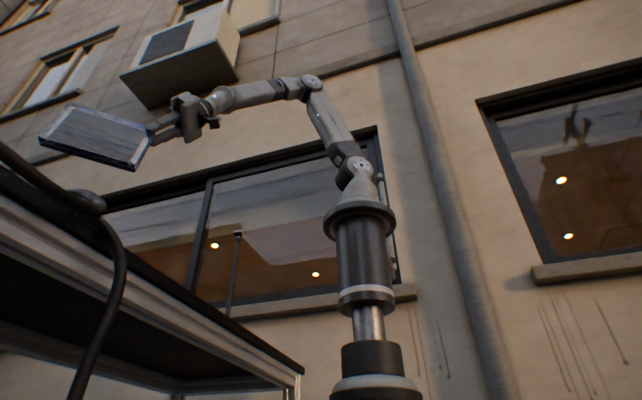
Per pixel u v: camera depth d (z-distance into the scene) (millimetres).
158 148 2619
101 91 3556
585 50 1806
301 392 1340
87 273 533
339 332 1419
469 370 1202
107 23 4765
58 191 447
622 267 1178
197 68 2693
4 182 438
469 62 2037
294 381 1180
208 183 2292
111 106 3285
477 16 2246
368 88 2206
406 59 2094
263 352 1013
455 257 1360
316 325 1467
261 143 2252
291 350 1443
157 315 654
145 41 3028
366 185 861
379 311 706
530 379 1134
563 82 1785
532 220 1504
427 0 2534
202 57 2622
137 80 2778
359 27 2633
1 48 5955
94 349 461
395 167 1790
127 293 597
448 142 1768
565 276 1225
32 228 476
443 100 1938
